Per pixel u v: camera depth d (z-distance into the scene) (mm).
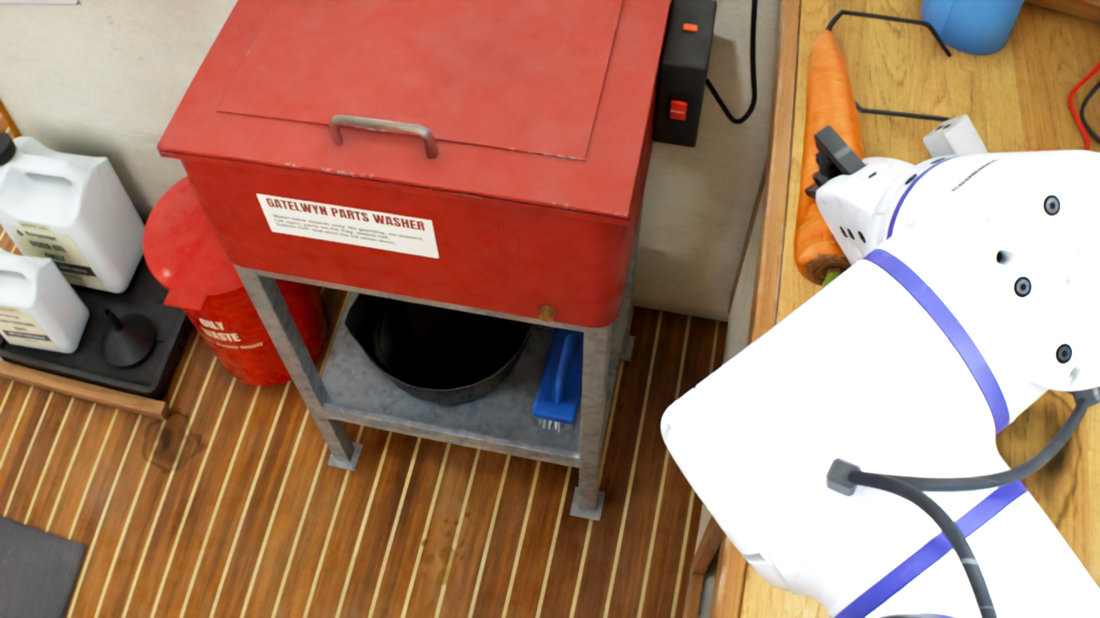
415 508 1714
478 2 1073
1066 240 355
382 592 1637
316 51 1041
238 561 1665
